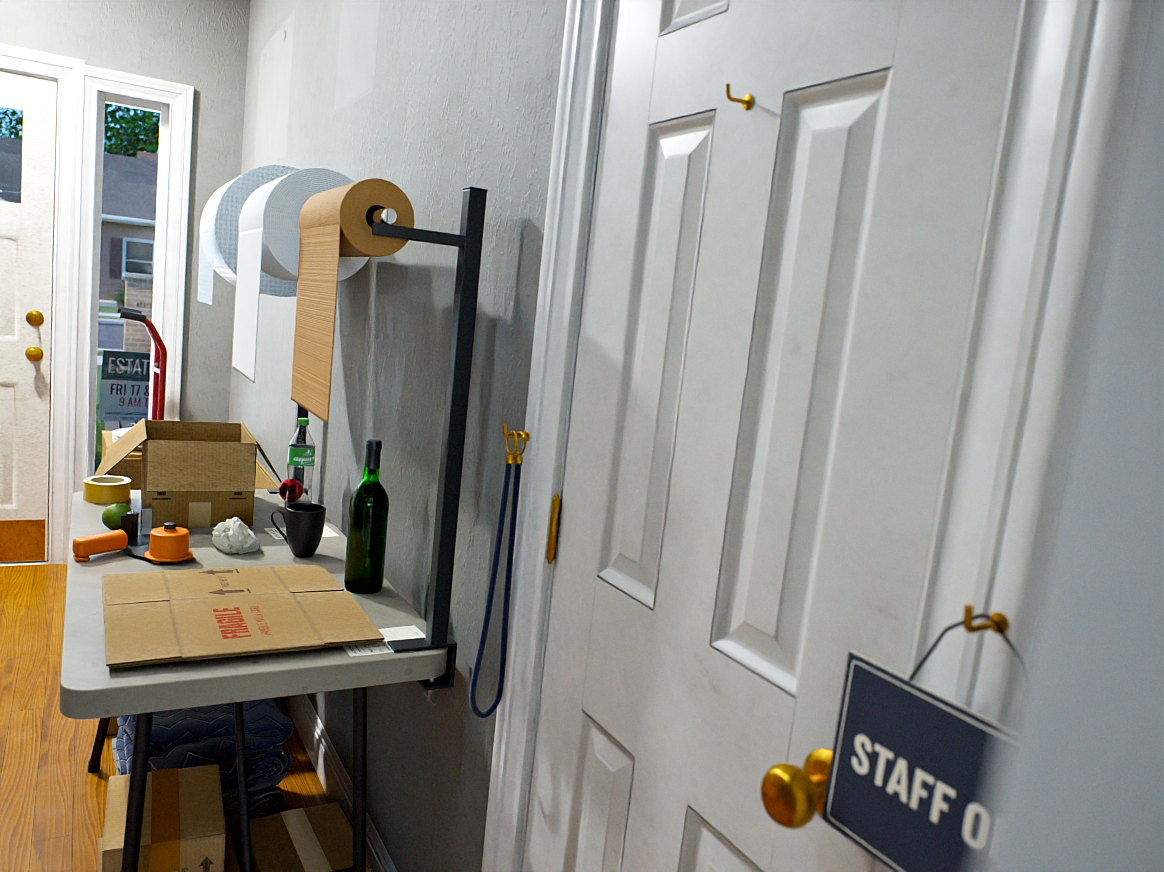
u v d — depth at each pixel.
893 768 0.669
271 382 3.116
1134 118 0.089
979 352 0.643
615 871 1.095
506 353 1.386
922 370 0.699
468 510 1.509
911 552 0.705
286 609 1.515
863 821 0.693
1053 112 0.591
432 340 1.681
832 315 0.792
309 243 1.509
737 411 0.897
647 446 1.041
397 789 1.814
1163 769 0.088
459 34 1.593
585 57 1.158
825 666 0.784
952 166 0.678
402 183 1.862
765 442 0.865
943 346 0.682
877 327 0.740
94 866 1.898
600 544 1.128
